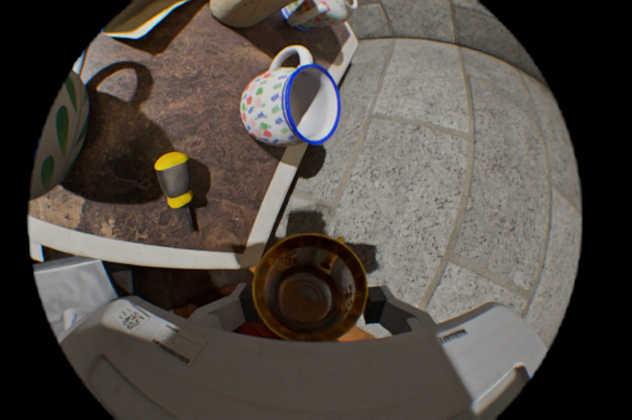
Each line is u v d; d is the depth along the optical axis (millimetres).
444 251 201
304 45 176
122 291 569
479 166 176
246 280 1414
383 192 274
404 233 243
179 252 169
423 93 243
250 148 200
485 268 152
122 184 94
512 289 107
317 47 193
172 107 107
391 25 242
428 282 205
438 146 224
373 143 297
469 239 178
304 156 387
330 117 168
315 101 176
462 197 194
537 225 86
